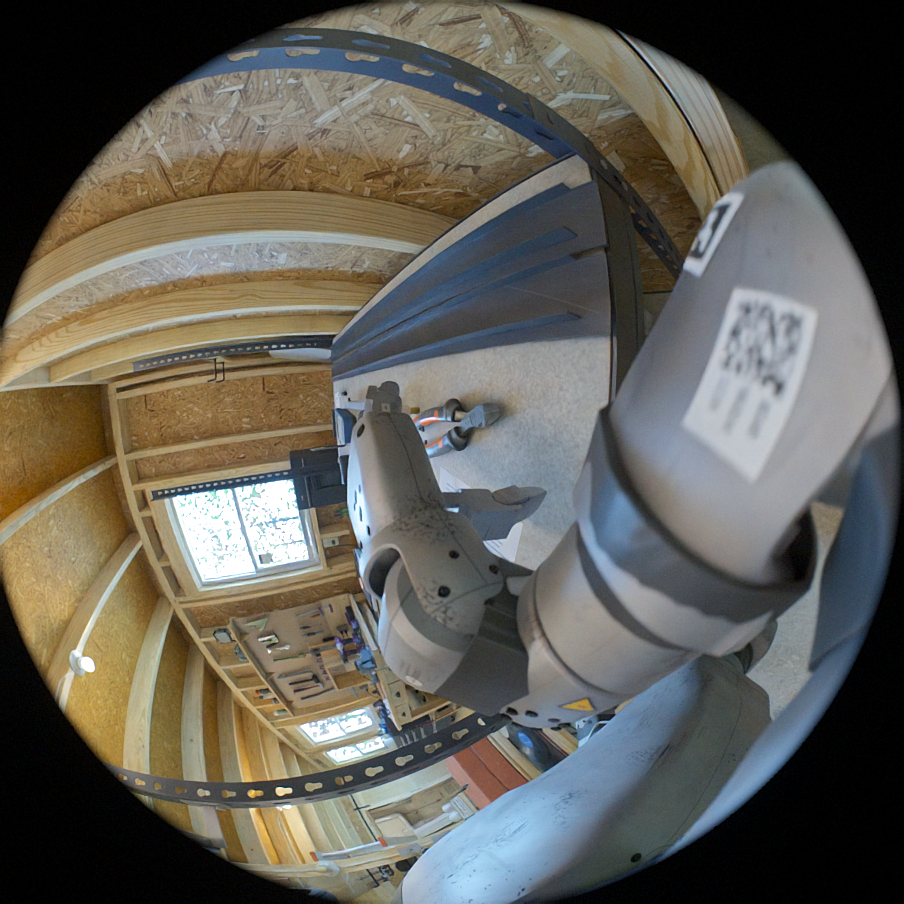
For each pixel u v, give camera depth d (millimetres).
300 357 1436
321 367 1667
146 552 1173
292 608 1849
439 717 2355
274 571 1802
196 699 1014
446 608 79
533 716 62
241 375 1406
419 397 434
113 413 931
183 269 347
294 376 1705
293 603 2008
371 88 98
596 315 161
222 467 1518
